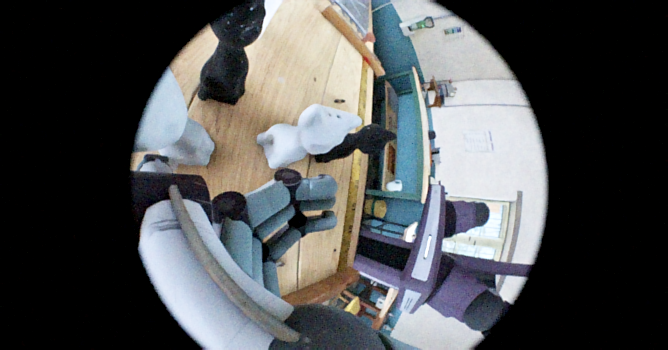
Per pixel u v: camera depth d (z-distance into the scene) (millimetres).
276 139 105
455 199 1382
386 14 613
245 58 54
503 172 825
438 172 1465
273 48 107
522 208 596
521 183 628
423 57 1060
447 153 1385
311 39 146
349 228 266
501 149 834
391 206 1892
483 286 139
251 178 124
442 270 216
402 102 1882
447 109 1356
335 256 241
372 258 572
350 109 245
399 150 1891
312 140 71
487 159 988
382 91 2041
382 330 1479
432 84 1369
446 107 1364
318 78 174
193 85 56
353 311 1070
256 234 54
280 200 52
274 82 124
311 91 169
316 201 79
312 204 78
